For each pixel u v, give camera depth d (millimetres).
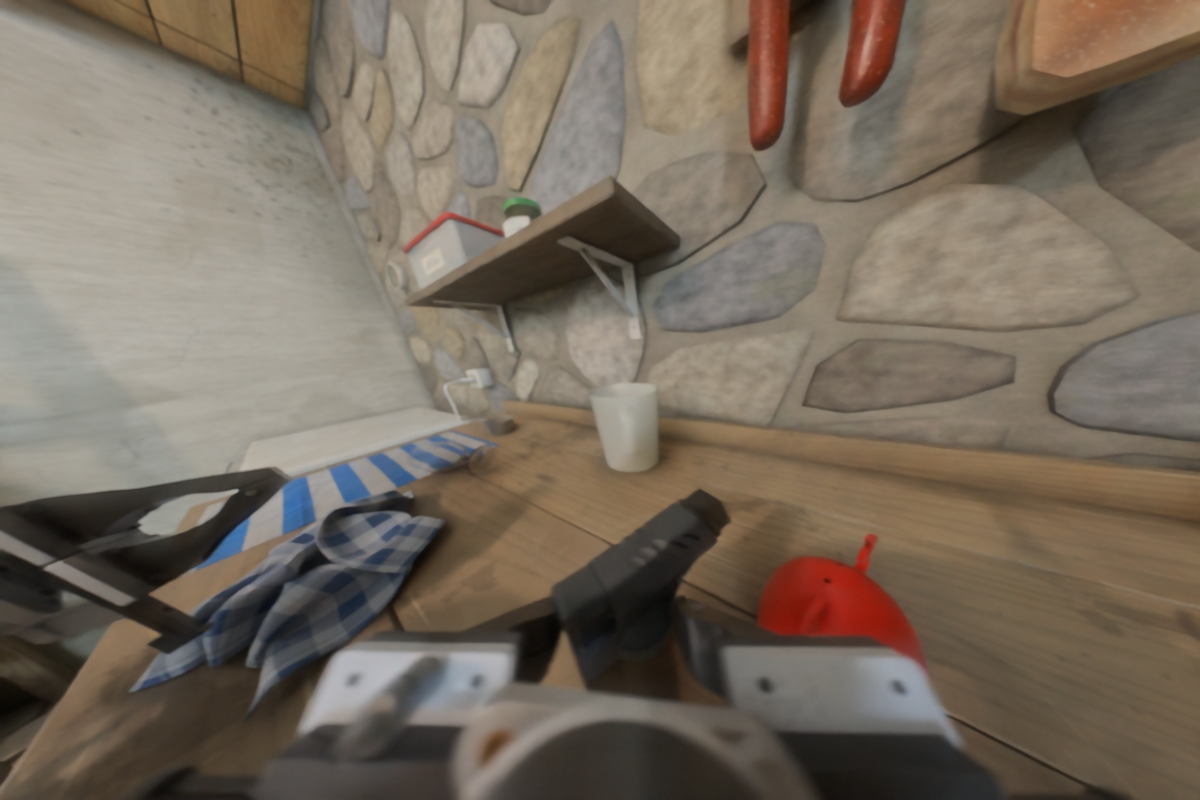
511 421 644
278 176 917
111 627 212
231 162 839
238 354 876
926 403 302
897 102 236
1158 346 208
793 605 129
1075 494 246
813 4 246
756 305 359
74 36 647
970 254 244
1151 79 178
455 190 645
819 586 124
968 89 214
